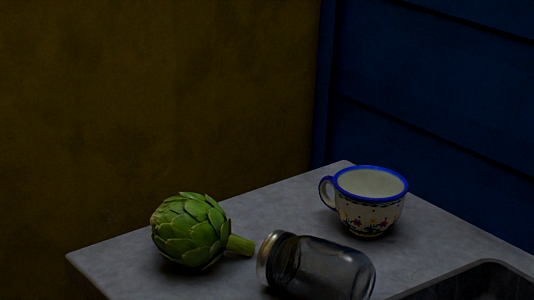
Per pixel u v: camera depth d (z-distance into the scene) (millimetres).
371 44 2181
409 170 2197
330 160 2442
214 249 1031
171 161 2086
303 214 1215
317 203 1248
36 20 1716
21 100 1758
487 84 1919
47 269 1957
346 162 1383
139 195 2058
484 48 1901
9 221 1844
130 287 1027
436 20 1991
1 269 1874
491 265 1023
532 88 1826
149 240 1131
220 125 2149
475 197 2041
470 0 1888
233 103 2151
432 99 2062
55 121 1830
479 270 1018
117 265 1071
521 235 1959
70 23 1769
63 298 2018
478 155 2002
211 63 2057
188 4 1949
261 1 2091
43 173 1857
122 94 1919
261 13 2105
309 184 1304
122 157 1983
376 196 1208
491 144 1952
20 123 1776
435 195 2145
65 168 1890
